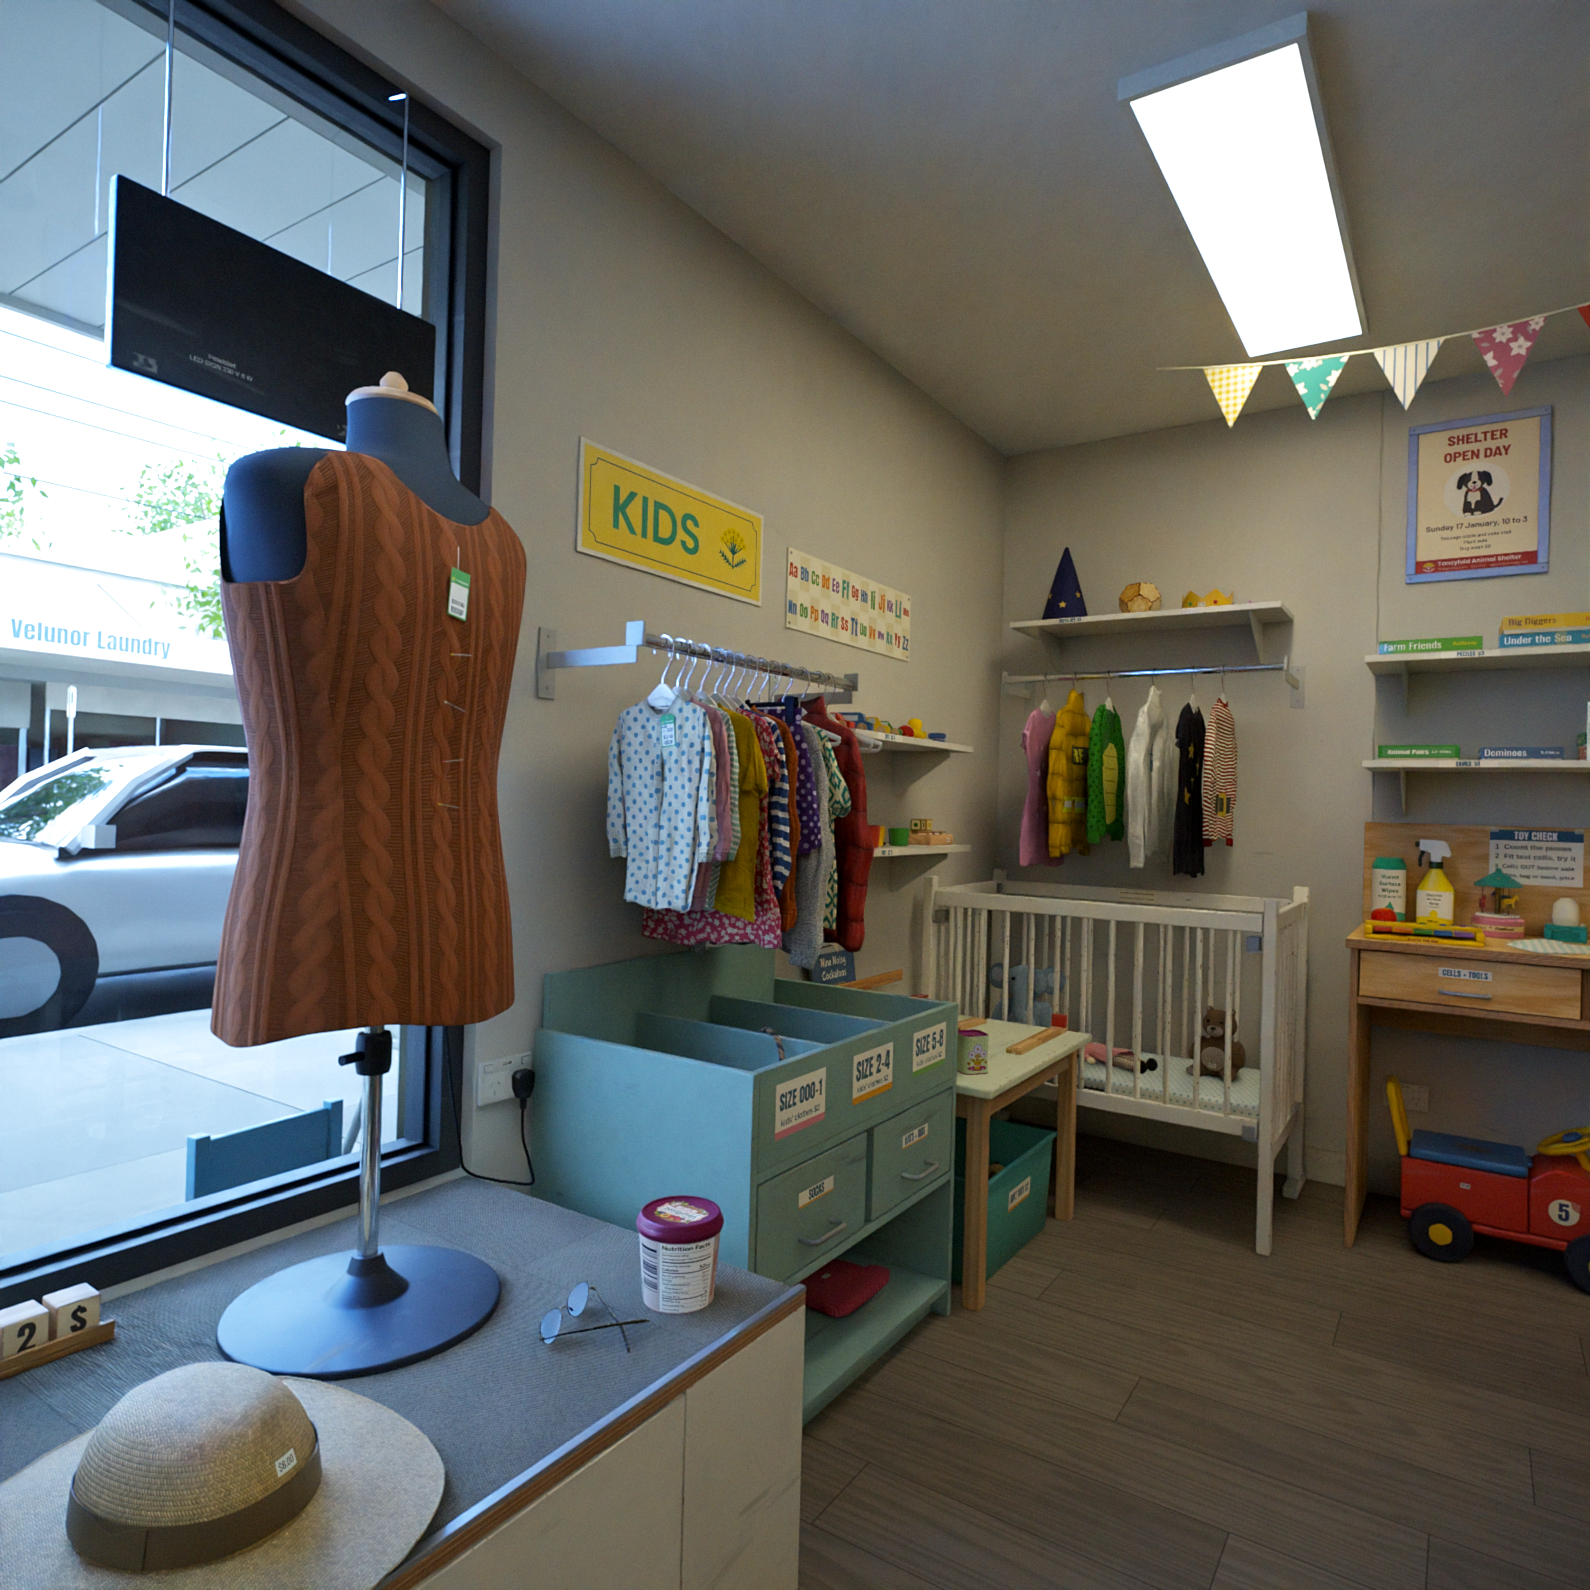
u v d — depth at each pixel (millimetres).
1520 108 1828
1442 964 2510
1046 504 3611
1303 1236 2674
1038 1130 2719
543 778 1882
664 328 2137
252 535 1105
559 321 1893
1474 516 2903
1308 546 3143
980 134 1939
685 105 1881
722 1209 1610
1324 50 1703
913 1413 1845
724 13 1659
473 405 1771
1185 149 1913
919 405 3116
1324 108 1818
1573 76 1747
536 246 1844
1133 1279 2400
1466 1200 2548
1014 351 2851
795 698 1976
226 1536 827
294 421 1431
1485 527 2888
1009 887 3519
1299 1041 3005
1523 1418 1882
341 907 1126
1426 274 2391
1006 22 1662
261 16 1453
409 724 1188
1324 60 1726
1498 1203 2511
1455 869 2886
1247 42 1667
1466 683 2909
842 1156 1814
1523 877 2799
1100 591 3498
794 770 1920
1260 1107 2561
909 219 2225
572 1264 1422
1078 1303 2276
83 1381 1111
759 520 2422
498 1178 1812
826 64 1767
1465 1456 1764
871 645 2886
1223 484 3284
